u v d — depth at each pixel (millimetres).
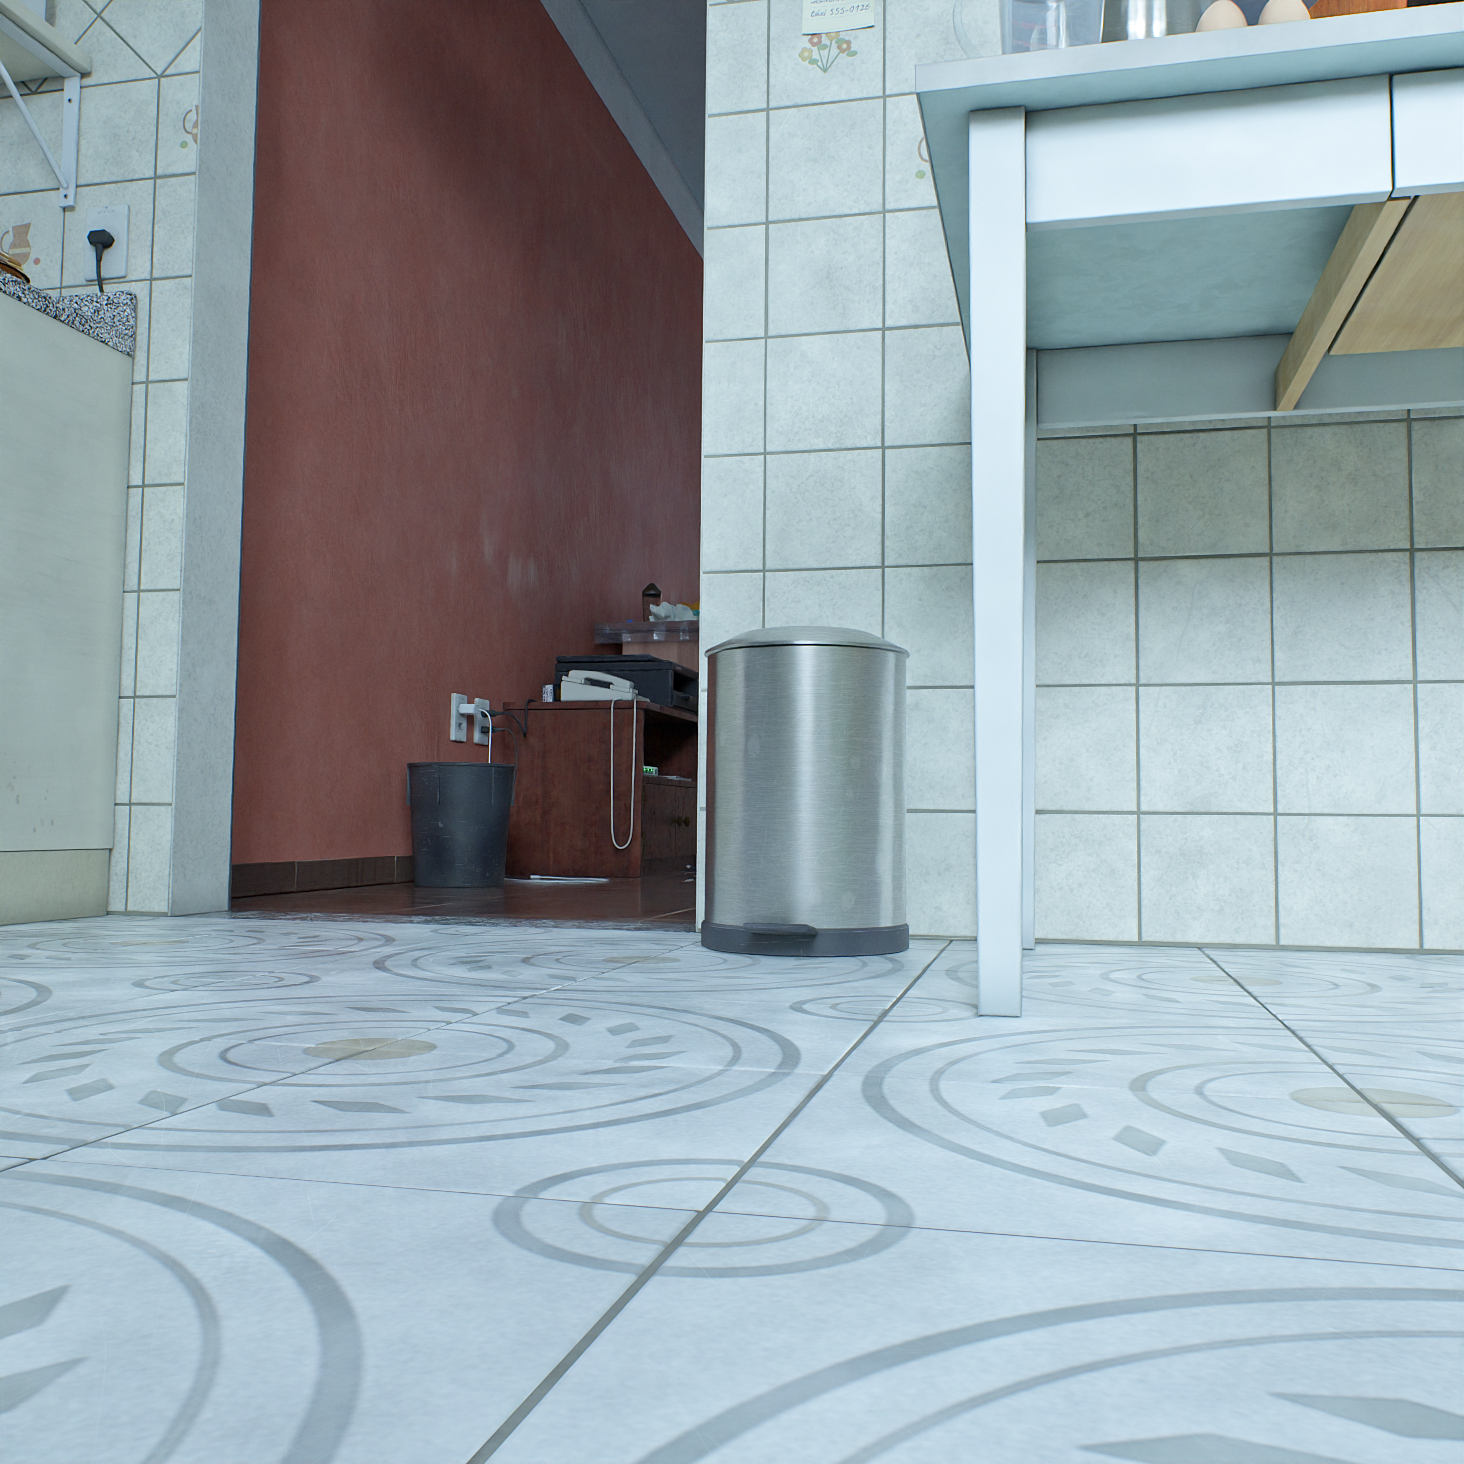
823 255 1891
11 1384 369
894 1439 342
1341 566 1709
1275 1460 332
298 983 1260
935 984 1300
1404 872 1668
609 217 4671
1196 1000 1202
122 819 2084
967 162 1232
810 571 1865
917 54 1879
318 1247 489
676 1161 617
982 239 1131
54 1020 1016
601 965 1438
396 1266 469
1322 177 1084
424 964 1429
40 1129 666
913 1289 451
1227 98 1105
